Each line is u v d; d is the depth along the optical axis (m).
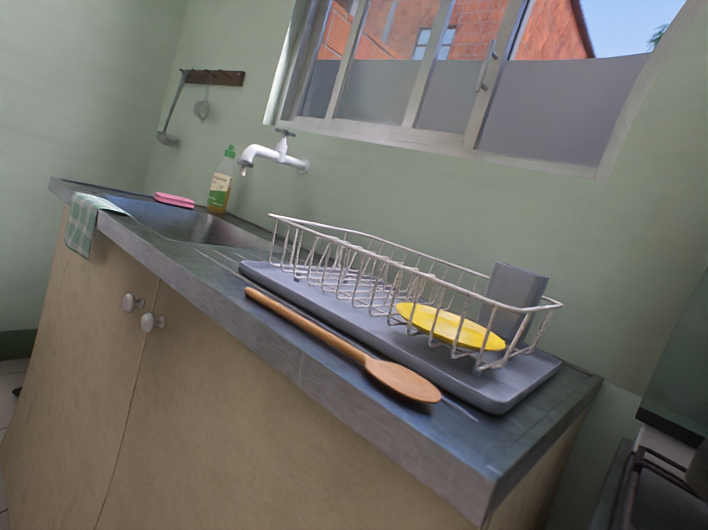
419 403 0.390
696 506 0.518
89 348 0.889
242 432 0.531
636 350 0.661
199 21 1.678
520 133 1.112
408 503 0.373
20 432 1.107
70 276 1.007
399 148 0.988
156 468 0.663
